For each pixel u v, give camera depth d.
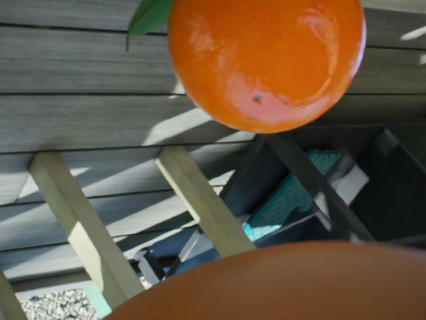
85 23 1.572
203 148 2.070
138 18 0.357
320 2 0.327
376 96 2.333
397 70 2.292
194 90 0.345
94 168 1.899
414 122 2.281
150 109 1.854
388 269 0.061
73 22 1.555
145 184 2.050
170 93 1.864
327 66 0.332
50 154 1.767
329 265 0.061
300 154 1.887
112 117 1.805
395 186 2.179
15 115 1.648
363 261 0.062
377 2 0.468
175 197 2.162
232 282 0.061
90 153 1.853
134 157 1.948
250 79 0.329
